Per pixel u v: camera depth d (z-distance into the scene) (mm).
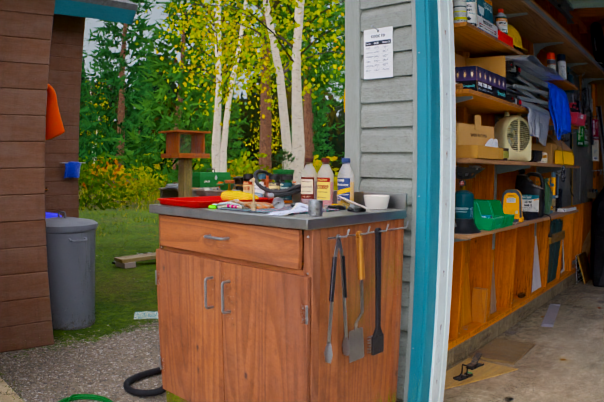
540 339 3267
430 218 2117
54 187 5605
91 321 3505
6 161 2799
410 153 2192
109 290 4599
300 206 1991
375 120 2279
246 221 1873
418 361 2140
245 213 1878
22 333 2882
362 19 2299
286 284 1791
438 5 2117
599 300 4162
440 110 2140
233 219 1915
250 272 1898
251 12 9590
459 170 2404
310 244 1747
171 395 2291
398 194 2138
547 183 3411
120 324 3594
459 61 2754
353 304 1937
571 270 4801
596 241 4709
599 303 4067
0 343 2766
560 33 3372
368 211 2008
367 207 2108
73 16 5614
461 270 2896
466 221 2435
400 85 2195
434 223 2141
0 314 2776
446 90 2157
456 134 2433
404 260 2220
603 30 5136
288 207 2093
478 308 3215
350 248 1912
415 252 2142
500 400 2377
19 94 2832
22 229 2892
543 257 4154
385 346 2113
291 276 1776
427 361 2167
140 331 3465
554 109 3263
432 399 2203
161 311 2264
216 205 2097
